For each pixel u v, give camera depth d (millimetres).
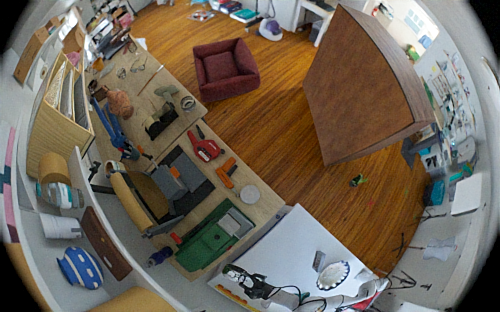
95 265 182
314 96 1694
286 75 2046
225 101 1926
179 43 2205
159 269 602
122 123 907
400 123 625
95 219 243
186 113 926
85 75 1062
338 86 1207
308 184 1708
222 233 620
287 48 2189
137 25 2495
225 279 794
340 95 1211
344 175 1735
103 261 206
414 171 1750
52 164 172
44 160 141
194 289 655
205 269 709
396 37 2635
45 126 153
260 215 799
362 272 748
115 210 677
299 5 1737
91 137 390
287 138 1829
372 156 1800
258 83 1853
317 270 729
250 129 1845
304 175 1731
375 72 735
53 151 222
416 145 1614
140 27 2450
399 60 620
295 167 1751
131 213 482
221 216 770
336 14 857
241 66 1872
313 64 1535
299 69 2084
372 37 645
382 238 1502
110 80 1009
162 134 892
